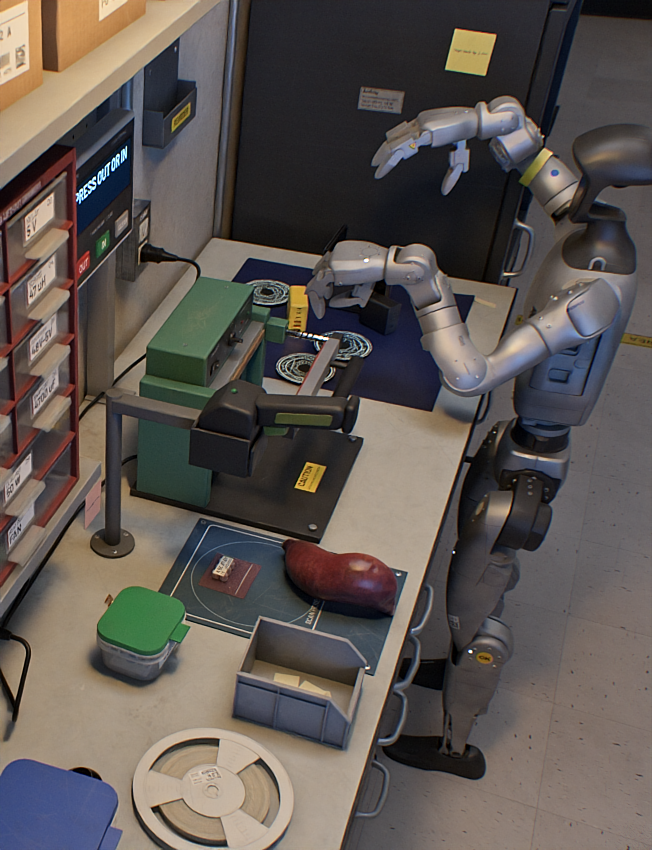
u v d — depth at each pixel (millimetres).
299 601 1551
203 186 2318
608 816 2352
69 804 1210
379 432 1859
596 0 6413
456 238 2276
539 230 4423
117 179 1494
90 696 1429
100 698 1426
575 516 3089
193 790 1301
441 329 1772
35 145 958
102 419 1904
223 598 1559
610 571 2919
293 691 1337
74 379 1310
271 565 1609
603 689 2614
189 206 2265
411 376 1985
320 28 2157
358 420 1887
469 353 1766
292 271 2297
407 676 1709
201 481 1668
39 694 1433
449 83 2120
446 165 2205
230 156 2442
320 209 2357
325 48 2174
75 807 1207
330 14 2136
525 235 4393
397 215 2298
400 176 2252
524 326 1761
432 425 1871
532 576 2908
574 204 1833
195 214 2315
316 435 1836
